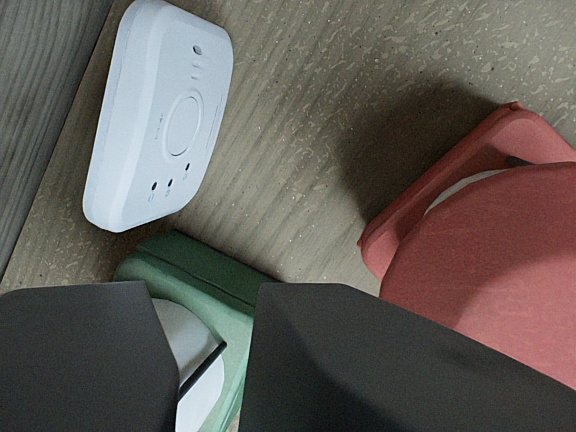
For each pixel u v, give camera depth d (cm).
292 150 30.6
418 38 27.4
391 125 28.7
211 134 30.2
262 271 32.7
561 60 25.8
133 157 22.9
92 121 34.0
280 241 31.9
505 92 26.7
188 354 24.3
